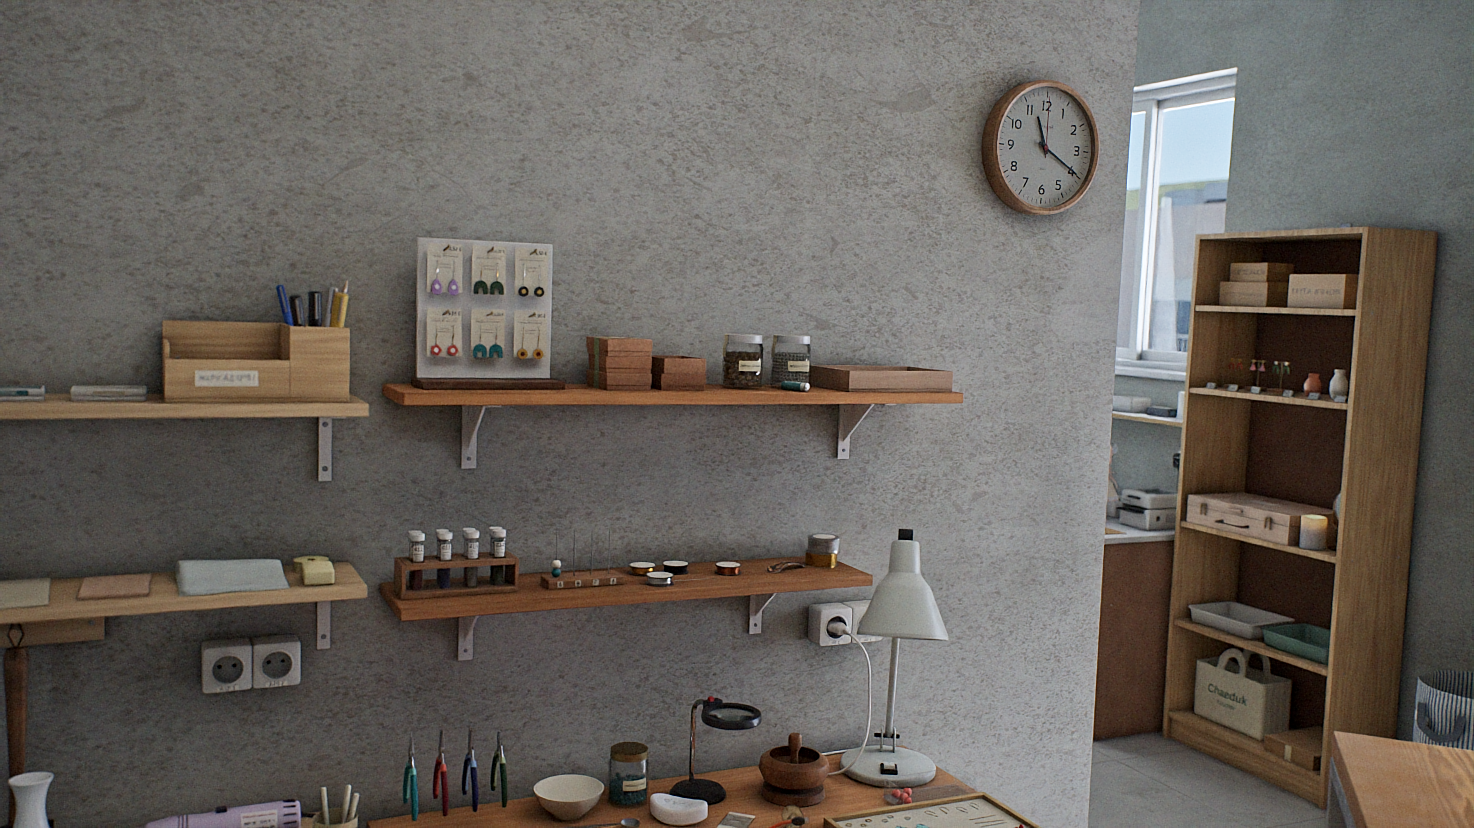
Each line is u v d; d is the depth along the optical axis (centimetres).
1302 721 447.7
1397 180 414.8
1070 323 241.7
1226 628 444.4
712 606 215.5
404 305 188.9
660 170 203.8
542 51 193.9
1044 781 250.0
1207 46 486.9
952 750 239.8
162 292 175.2
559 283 198.6
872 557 228.1
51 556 172.7
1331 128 437.2
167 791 181.9
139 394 164.2
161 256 174.7
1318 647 408.7
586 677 207.1
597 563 205.9
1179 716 459.2
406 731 195.4
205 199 176.3
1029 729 247.2
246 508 182.5
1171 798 408.1
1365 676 406.9
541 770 205.4
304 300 183.0
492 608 181.6
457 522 195.5
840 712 228.5
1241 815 396.9
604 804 201.4
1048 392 241.1
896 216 223.2
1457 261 396.4
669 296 206.6
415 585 183.2
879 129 220.0
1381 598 406.5
